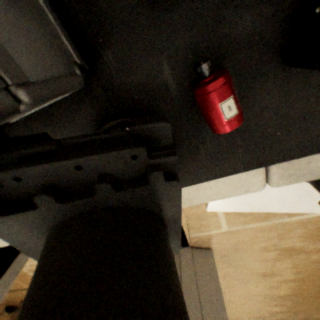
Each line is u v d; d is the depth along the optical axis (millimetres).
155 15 131
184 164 219
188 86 162
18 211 55
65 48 129
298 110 172
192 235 1687
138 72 156
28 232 62
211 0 125
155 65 152
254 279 2310
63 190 60
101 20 134
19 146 62
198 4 127
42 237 66
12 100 74
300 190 378
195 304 1398
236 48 142
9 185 54
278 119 178
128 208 65
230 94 134
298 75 153
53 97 100
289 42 139
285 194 387
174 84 161
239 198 401
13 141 67
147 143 77
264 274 2199
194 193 257
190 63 150
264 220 1501
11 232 60
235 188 247
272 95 164
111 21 134
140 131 72
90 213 60
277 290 2533
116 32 139
